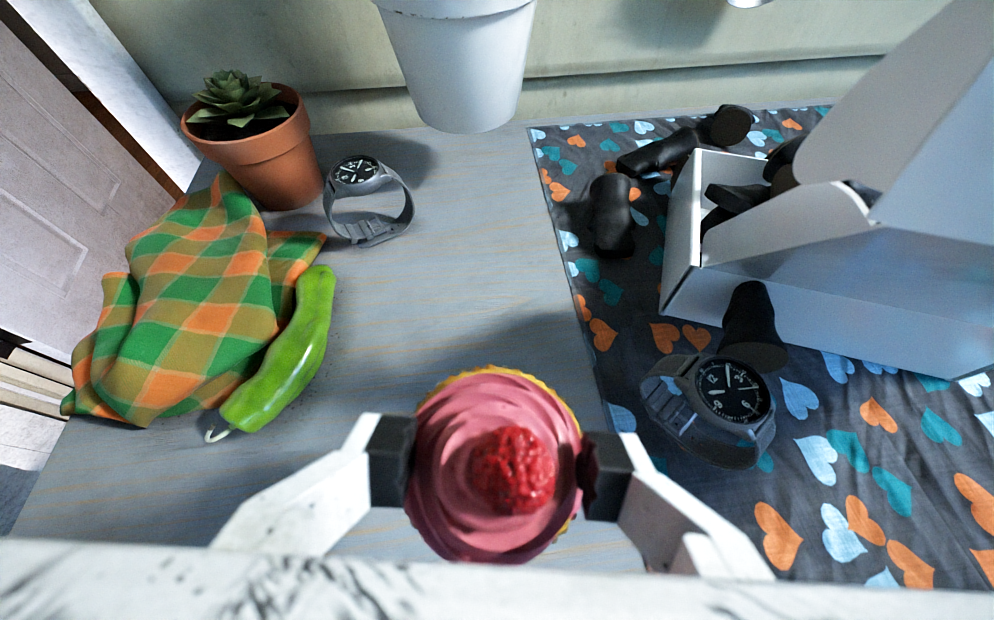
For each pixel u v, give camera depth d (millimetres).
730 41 437
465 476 87
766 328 225
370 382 275
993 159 90
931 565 213
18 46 1133
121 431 257
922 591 59
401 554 217
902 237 110
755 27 429
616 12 402
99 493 236
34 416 1004
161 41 374
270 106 323
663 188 391
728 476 239
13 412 962
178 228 341
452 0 222
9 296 971
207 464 245
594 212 342
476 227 362
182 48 380
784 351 216
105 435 255
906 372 277
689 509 77
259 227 341
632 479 87
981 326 226
